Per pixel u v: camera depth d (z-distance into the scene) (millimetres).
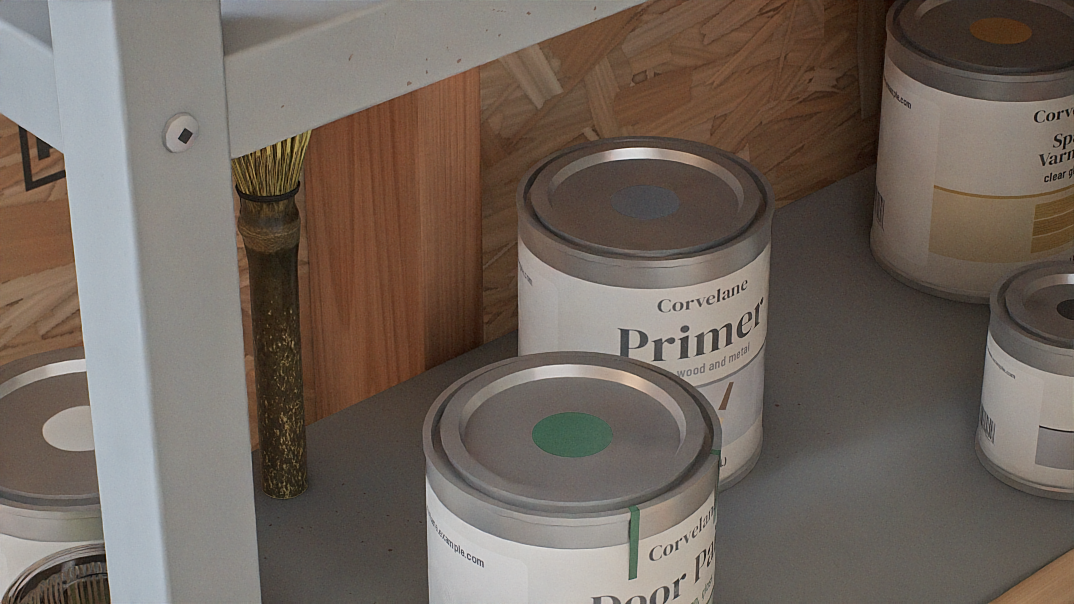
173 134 618
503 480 922
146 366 644
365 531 1104
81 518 912
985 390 1134
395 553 1091
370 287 1230
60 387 980
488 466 936
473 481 928
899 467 1144
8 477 923
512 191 1345
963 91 1210
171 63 612
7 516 916
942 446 1158
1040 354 1094
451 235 1196
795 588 1071
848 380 1204
